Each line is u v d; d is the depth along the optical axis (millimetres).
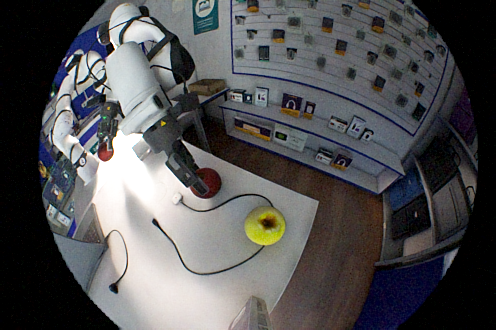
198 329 79
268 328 57
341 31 515
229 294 153
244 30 809
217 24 827
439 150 341
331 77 826
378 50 454
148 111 118
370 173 1205
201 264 191
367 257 681
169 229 230
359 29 392
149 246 190
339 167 1233
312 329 317
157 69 174
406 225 535
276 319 432
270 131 1395
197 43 1063
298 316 435
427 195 383
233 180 332
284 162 1420
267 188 319
